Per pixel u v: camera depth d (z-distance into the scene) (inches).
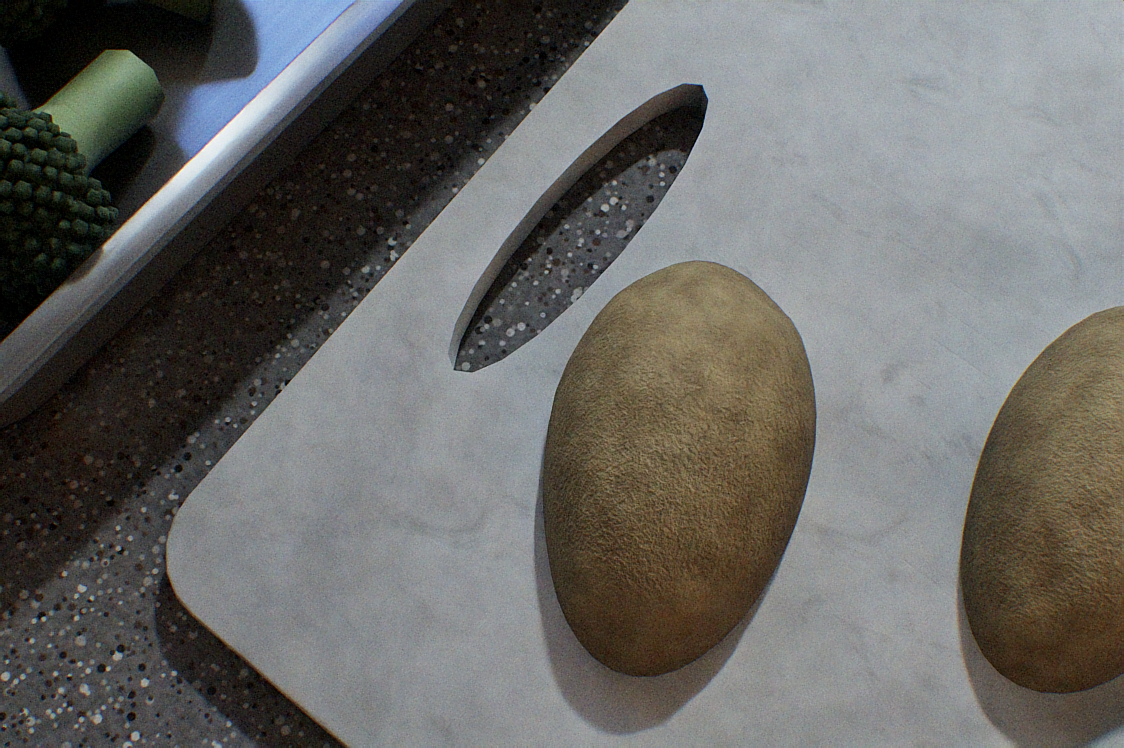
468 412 15.41
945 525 14.88
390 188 16.56
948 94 16.04
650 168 16.47
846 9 16.35
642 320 14.55
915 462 15.05
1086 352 14.42
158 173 16.57
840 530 14.92
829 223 15.74
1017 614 14.00
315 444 15.41
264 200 16.60
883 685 14.52
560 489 14.51
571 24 16.96
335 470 15.33
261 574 15.10
